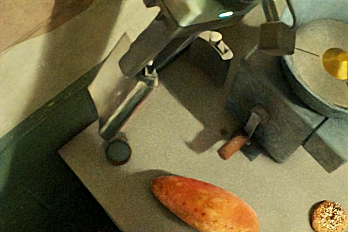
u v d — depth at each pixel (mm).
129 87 477
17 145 653
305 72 627
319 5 643
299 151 793
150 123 802
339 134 601
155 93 828
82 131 790
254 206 747
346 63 619
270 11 338
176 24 361
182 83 839
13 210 832
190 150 784
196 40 773
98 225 1509
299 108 615
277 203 750
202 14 354
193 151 784
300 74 625
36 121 644
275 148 746
